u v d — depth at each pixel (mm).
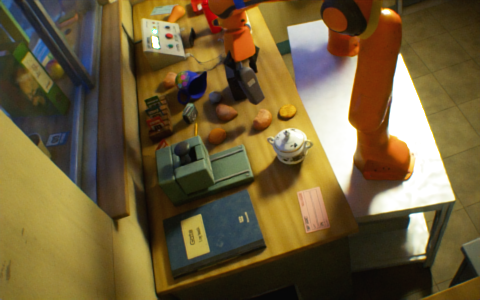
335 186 1327
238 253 1254
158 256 1332
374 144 1330
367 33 988
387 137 1334
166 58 1873
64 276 806
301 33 1988
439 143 2176
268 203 1351
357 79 1137
